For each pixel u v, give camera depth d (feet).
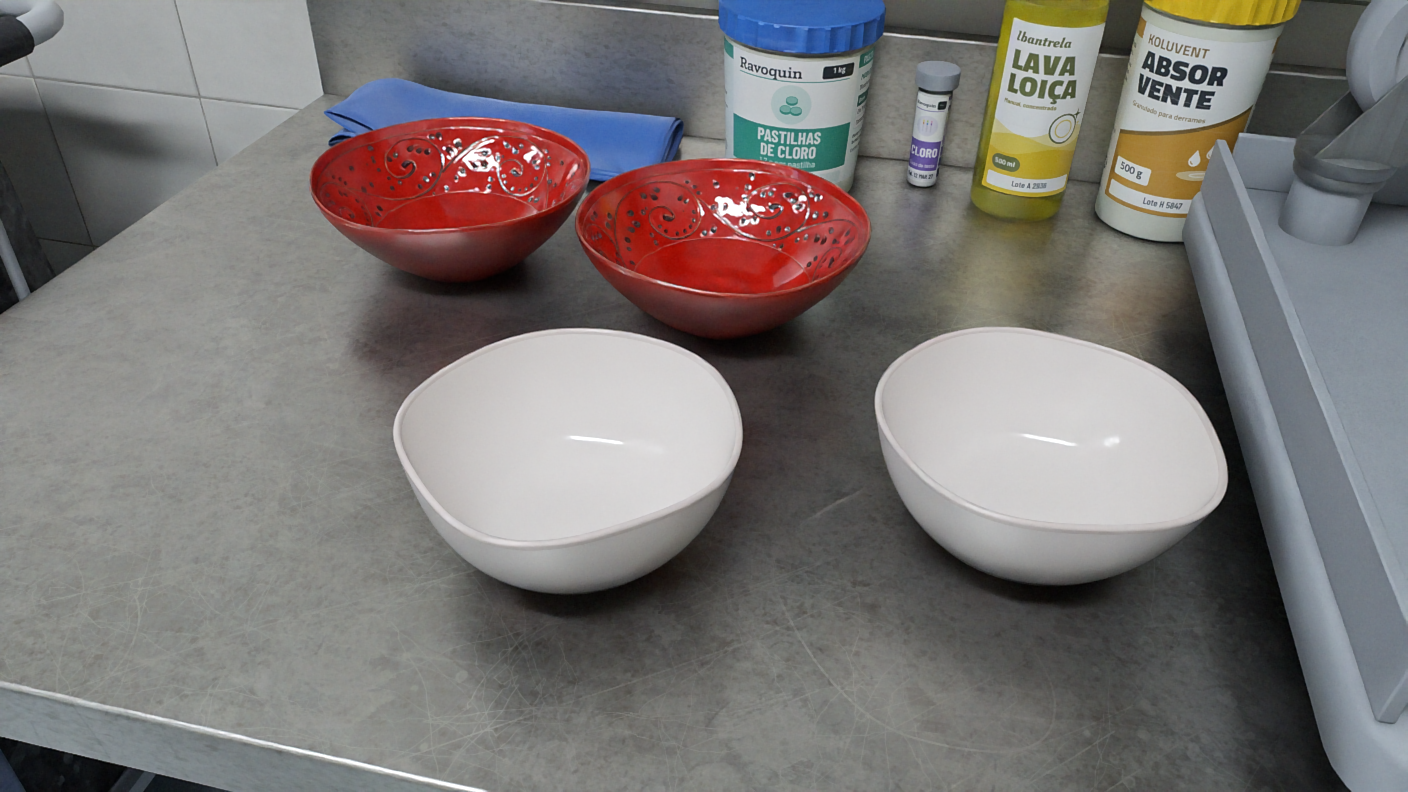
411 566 1.592
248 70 3.214
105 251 2.333
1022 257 2.420
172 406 1.892
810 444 1.852
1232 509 1.744
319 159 2.231
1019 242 2.478
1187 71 2.262
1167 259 2.430
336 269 2.296
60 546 1.607
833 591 1.574
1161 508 1.576
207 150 3.417
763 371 2.028
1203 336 2.169
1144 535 1.377
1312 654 1.306
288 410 1.892
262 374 1.977
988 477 1.726
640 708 1.397
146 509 1.677
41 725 1.437
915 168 2.677
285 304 2.176
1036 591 1.585
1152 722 1.400
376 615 1.513
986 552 1.442
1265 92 2.537
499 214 2.428
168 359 2.008
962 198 2.660
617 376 1.721
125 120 3.421
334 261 2.324
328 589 1.551
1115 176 2.491
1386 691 1.140
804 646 1.488
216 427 1.847
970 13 2.658
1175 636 1.521
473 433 1.657
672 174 2.290
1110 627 1.531
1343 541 1.300
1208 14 2.178
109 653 1.447
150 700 1.387
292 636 1.479
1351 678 1.208
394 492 1.724
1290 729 1.397
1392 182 2.177
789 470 1.794
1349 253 2.025
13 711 1.432
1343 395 1.647
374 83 2.868
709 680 1.436
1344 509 1.311
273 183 2.627
